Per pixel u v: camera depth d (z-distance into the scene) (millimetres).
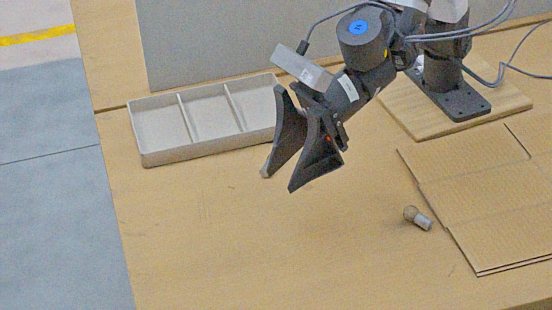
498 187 1298
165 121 1476
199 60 1538
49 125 2870
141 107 1496
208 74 1560
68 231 2477
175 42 1505
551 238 1212
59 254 2408
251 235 1260
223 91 1521
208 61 1544
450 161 1349
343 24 1131
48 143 2796
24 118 2908
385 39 1159
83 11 1788
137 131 1459
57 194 2602
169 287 1192
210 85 1507
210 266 1218
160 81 1542
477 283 1166
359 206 1294
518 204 1267
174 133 1449
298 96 1148
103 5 1802
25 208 2562
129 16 1761
